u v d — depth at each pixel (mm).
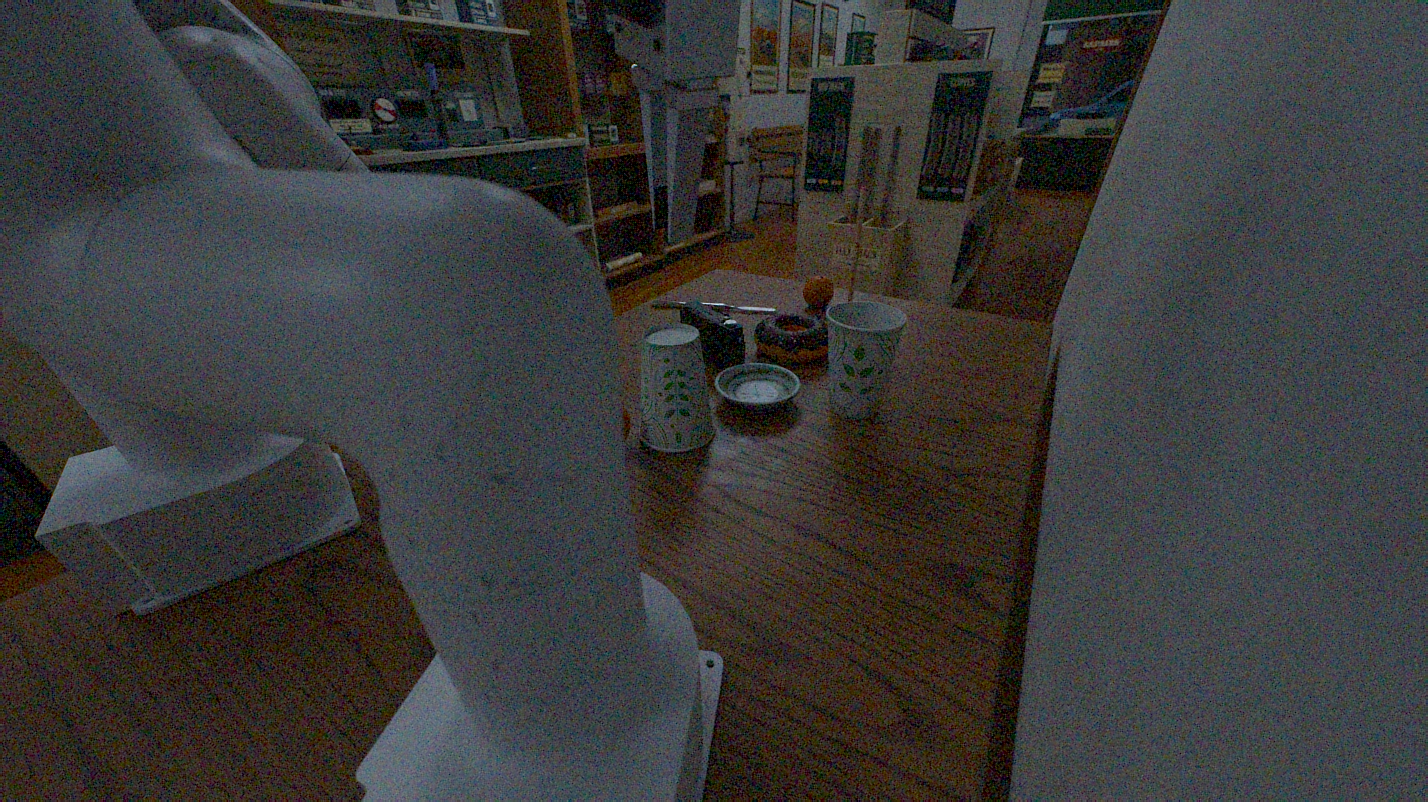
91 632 341
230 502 356
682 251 3863
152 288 120
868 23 6439
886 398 583
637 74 322
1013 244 4161
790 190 5830
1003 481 455
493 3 2344
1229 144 251
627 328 773
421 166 1976
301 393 117
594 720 195
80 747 280
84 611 355
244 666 317
